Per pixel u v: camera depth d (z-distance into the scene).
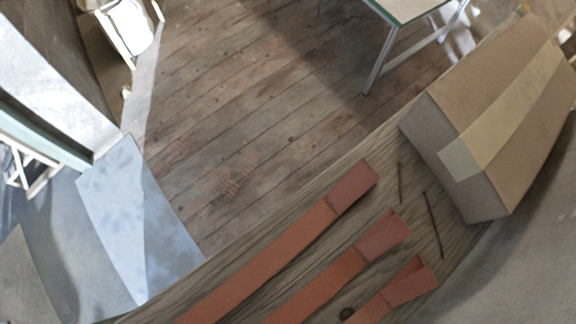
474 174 0.295
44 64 0.920
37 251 1.464
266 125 1.716
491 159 0.281
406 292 0.308
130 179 1.617
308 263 0.349
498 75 0.316
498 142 0.288
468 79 0.311
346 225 0.362
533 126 0.297
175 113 1.738
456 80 0.310
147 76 1.816
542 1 1.168
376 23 1.958
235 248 0.353
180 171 1.637
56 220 1.533
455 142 0.300
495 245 0.337
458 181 0.330
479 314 0.240
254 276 0.327
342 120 1.730
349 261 0.341
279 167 1.648
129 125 1.716
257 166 1.649
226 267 0.346
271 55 1.854
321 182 0.377
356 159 0.385
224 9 1.979
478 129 0.291
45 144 1.184
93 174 1.622
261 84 1.792
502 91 0.309
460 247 0.351
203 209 1.580
